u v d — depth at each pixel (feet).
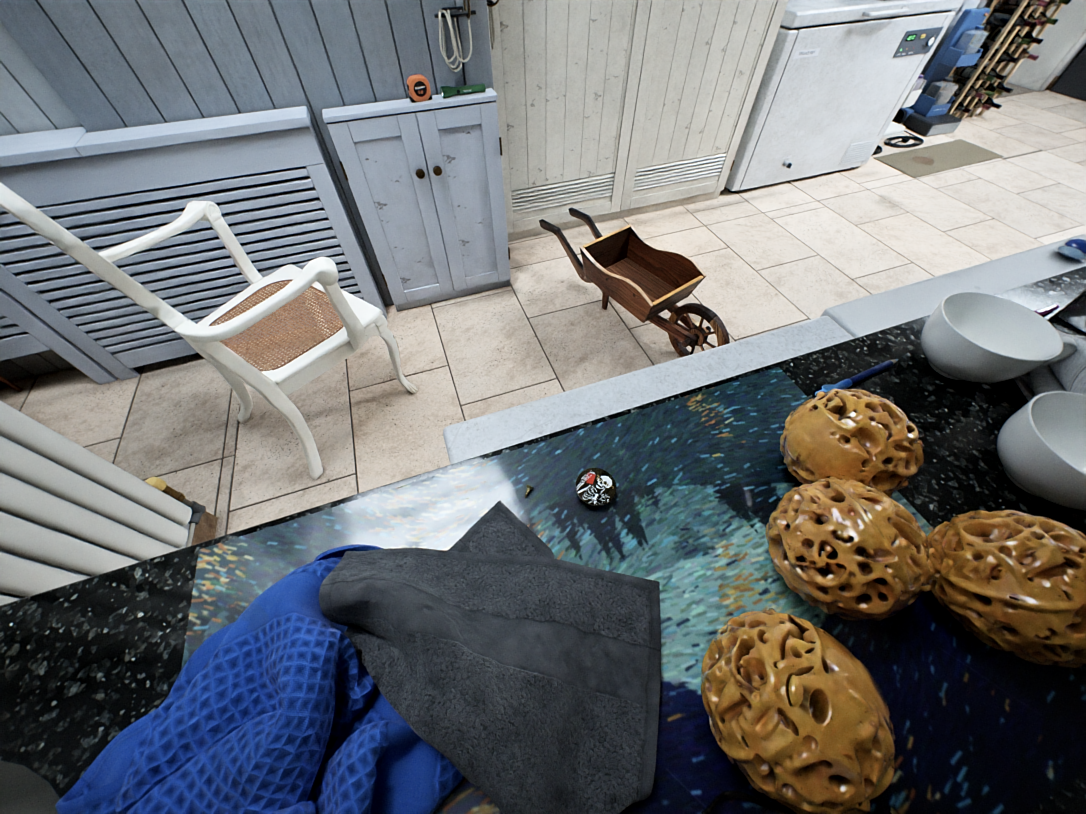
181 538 3.236
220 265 4.787
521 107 5.777
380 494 1.270
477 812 0.842
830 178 8.748
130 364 5.308
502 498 1.259
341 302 3.656
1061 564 0.844
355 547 1.125
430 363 5.582
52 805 1.326
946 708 0.940
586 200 7.241
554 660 0.936
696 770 0.879
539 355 5.660
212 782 0.766
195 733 0.824
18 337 4.643
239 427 4.967
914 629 1.037
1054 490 1.129
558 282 6.642
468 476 1.305
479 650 0.910
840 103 7.533
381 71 4.199
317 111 4.264
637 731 0.896
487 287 6.473
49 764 0.894
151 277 4.634
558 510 1.234
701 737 0.912
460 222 5.475
